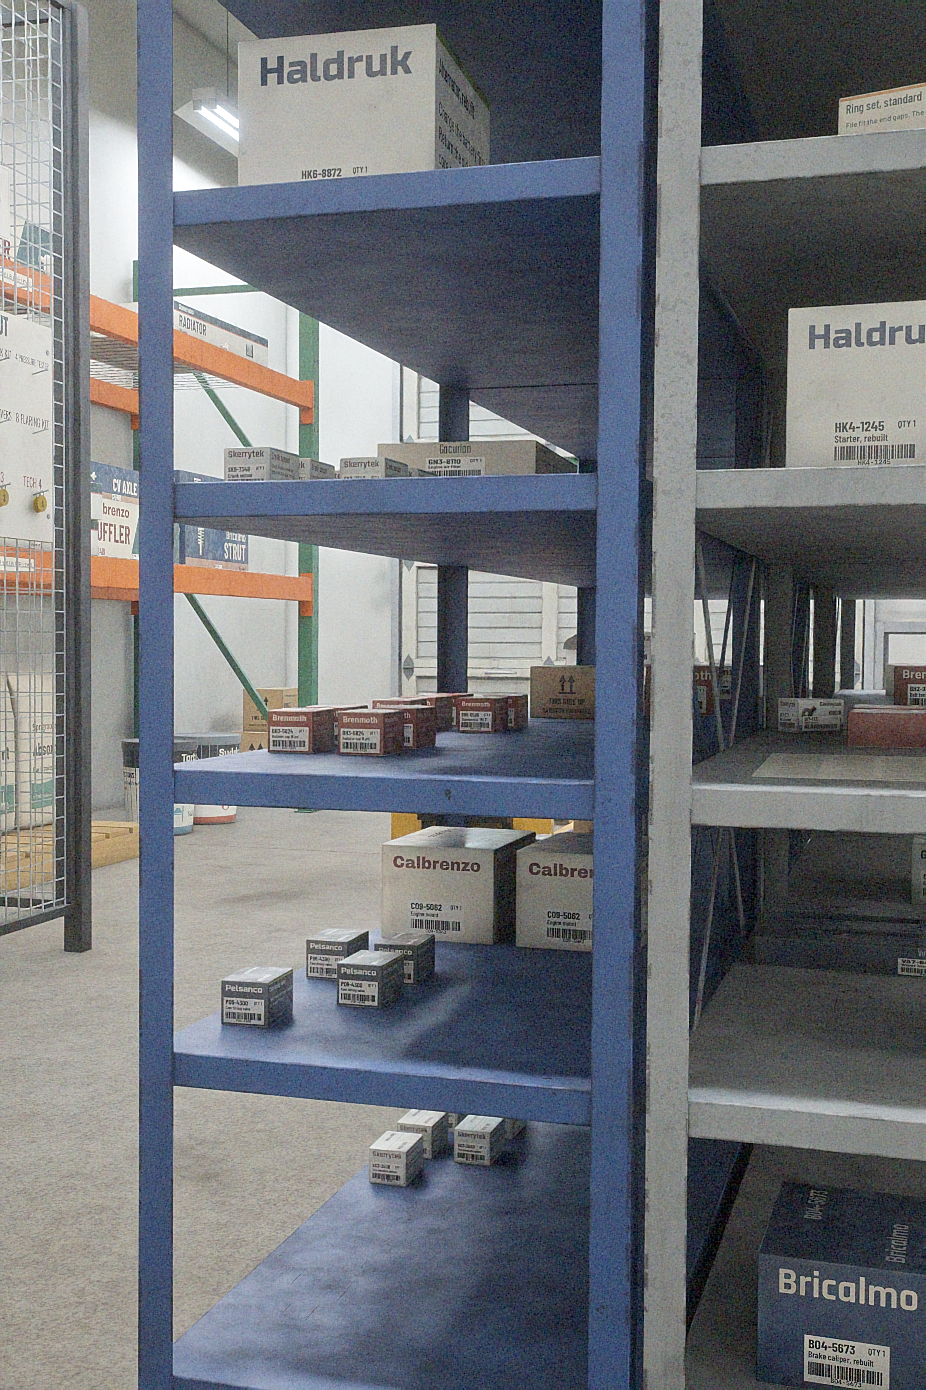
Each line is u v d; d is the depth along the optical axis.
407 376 8.562
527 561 2.120
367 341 1.910
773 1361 1.416
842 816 1.237
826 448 1.336
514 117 1.859
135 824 5.509
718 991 1.675
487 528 1.497
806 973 1.770
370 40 1.472
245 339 6.220
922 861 2.237
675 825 1.272
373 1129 2.454
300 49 1.490
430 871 1.938
